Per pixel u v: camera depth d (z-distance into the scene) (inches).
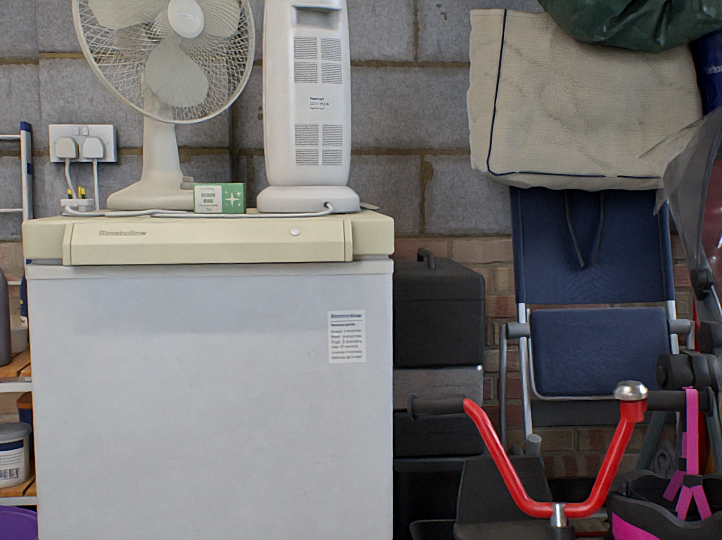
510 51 73.49
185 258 49.48
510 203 81.93
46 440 51.39
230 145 81.09
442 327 69.96
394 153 85.25
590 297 82.71
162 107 65.53
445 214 86.37
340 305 52.09
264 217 51.84
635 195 84.13
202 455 52.33
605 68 72.21
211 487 52.60
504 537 55.46
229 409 52.17
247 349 51.87
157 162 65.32
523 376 79.20
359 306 52.20
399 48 84.18
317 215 52.91
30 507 77.09
